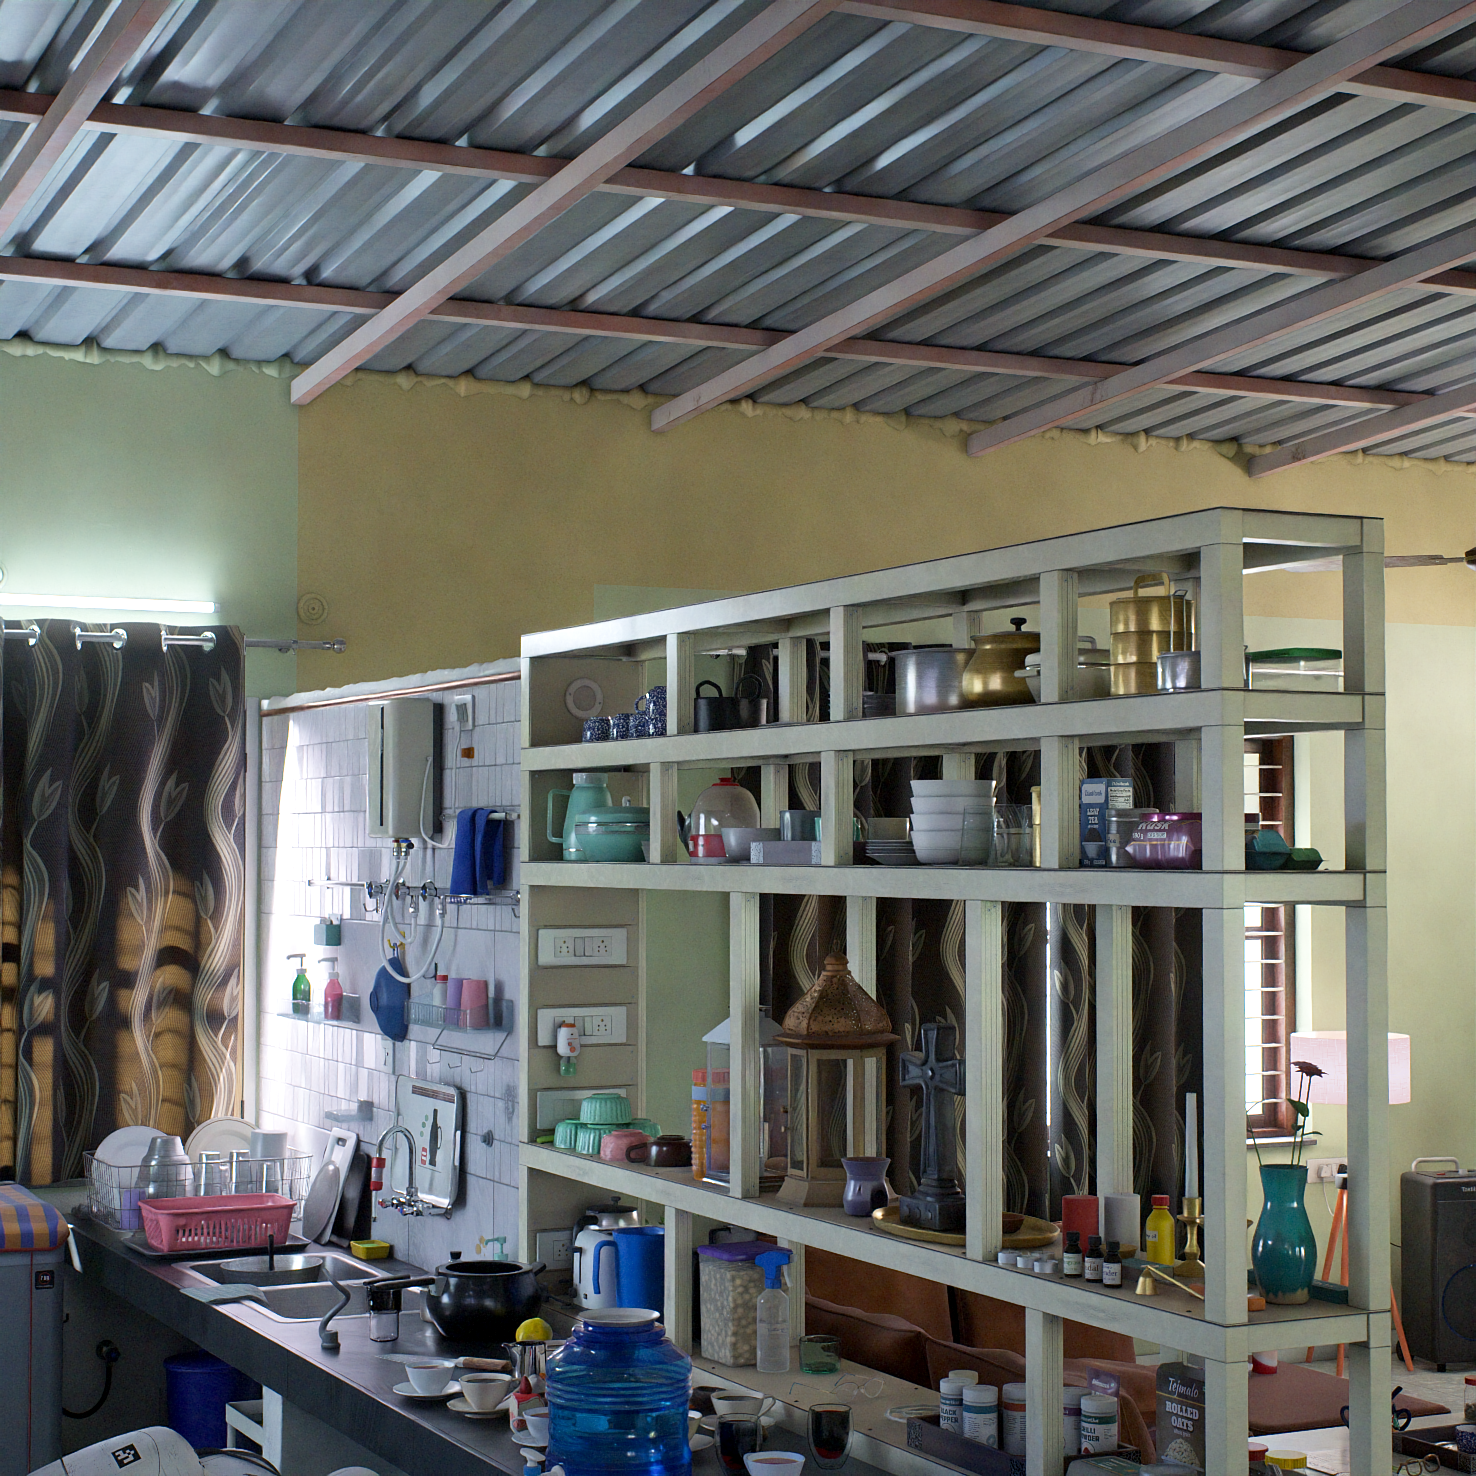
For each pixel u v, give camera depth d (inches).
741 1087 204.71
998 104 245.90
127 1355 315.18
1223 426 381.23
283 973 315.15
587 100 240.91
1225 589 152.09
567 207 255.39
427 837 266.36
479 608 338.13
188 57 227.19
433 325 313.34
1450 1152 405.42
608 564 346.30
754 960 205.56
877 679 360.42
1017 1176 366.41
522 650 245.95
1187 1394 166.93
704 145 254.08
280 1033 315.82
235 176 261.49
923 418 368.05
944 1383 179.49
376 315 299.69
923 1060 189.47
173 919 317.11
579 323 308.71
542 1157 239.54
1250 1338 151.36
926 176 268.83
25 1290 281.97
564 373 337.73
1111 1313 160.31
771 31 214.14
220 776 316.49
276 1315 244.11
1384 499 403.95
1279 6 224.57
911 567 183.06
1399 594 404.63
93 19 219.09
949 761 197.90
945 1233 180.34
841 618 191.79
